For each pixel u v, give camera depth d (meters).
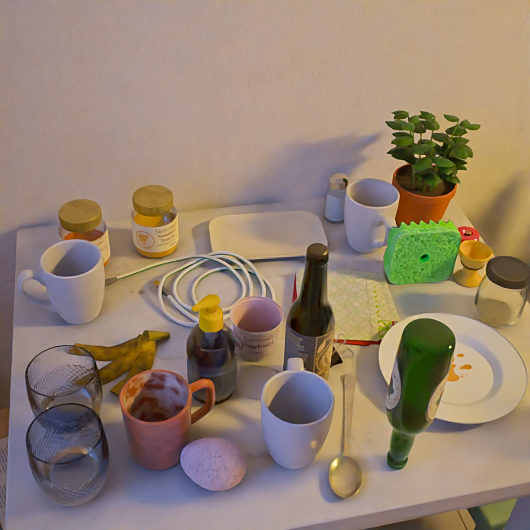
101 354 1.013
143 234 1.147
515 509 1.090
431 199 1.188
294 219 1.264
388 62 1.198
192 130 1.195
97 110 1.135
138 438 0.842
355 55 1.176
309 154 1.277
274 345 1.017
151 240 1.152
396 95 1.241
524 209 1.481
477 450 0.923
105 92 1.119
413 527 1.659
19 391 0.966
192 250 1.201
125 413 0.828
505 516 1.180
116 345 1.027
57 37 1.050
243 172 1.269
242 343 1.001
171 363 1.013
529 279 1.044
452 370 1.015
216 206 1.302
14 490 0.855
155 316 1.082
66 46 1.061
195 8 1.069
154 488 0.864
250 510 0.847
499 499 0.904
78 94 1.111
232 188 1.285
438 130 1.308
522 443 0.934
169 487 0.866
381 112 1.256
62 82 1.094
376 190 1.207
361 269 1.181
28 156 1.157
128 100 1.136
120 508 0.842
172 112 1.166
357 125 1.262
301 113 1.221
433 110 1.278
